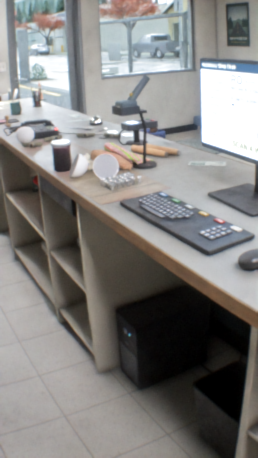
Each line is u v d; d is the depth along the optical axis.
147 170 1.832
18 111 3.369
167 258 1.110
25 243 3.017
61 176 1.788
